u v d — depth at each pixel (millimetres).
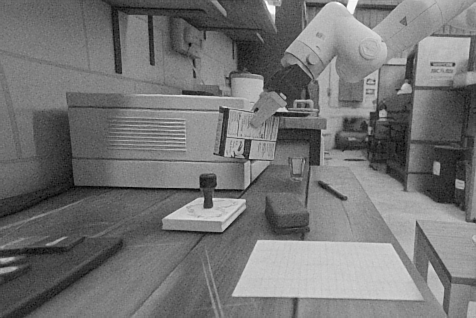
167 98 634
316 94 6610
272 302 280
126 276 317
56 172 702
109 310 263
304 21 2546
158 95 634
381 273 336
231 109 521
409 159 3767
